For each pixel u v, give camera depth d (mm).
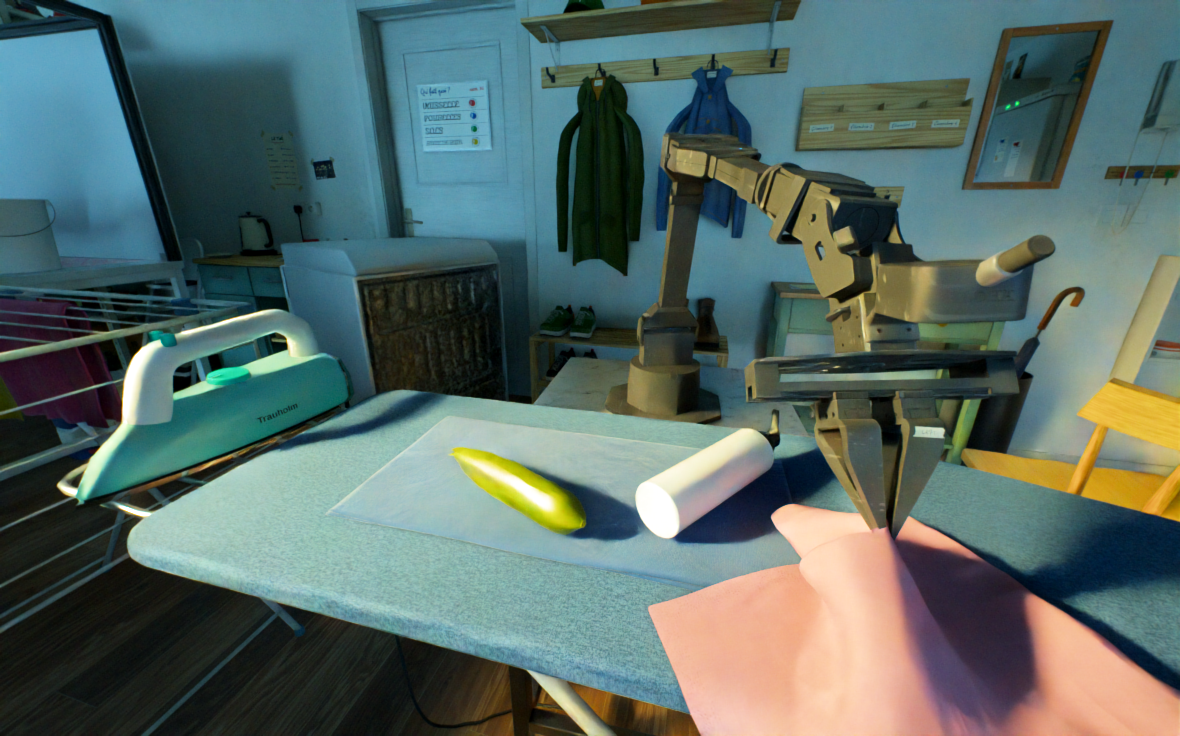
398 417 563
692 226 660
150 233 2081
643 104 1999
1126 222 1698
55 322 894
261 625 1243
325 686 1084
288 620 1204
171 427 454
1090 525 373
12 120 2057
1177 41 1523
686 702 242
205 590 1356
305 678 1102
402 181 2528
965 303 190
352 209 2547
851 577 251
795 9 1676
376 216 2522
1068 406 1948
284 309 2530
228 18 2373
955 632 273
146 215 2052
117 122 1926
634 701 1053
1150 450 1922
